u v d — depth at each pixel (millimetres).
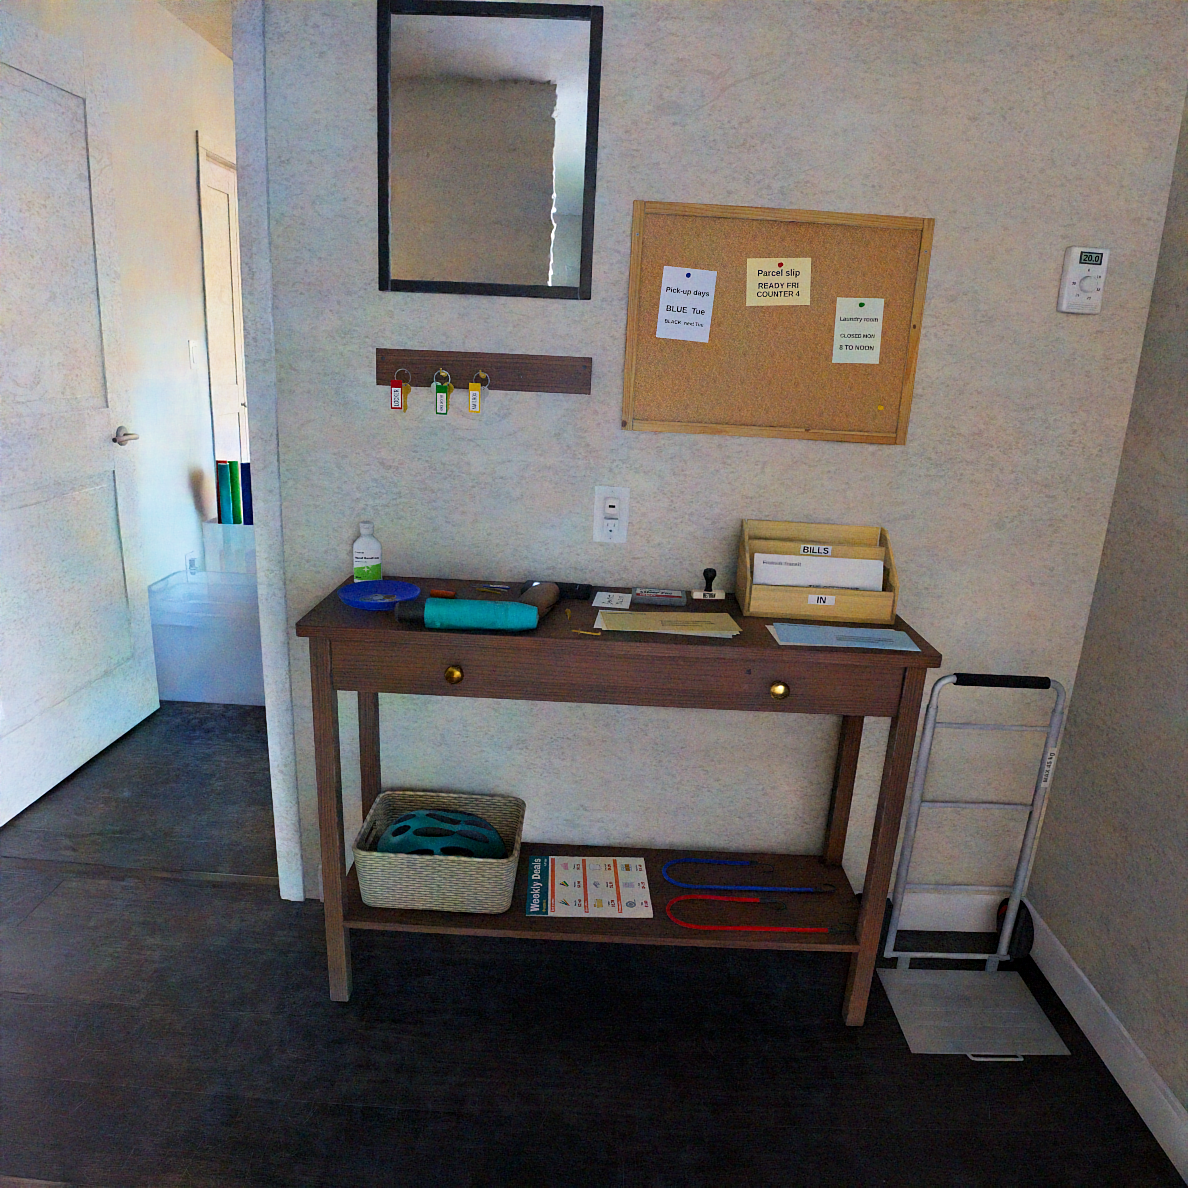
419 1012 1616
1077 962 1681
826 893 1726
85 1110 1346
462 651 1424
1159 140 1474
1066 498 1657
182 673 3205
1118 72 1445
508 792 1853
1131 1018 1493
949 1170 1322
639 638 1410
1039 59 1443
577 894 1682
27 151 2050
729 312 1561
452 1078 1468
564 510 1680
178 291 3178
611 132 1491
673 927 1602
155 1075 1428
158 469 3115
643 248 1533
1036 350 1581
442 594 1574
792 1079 1498
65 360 2271
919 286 1537
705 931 1594
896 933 1912
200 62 3202
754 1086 1480
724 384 1597
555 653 1423
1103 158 1485
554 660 1426
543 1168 1305
